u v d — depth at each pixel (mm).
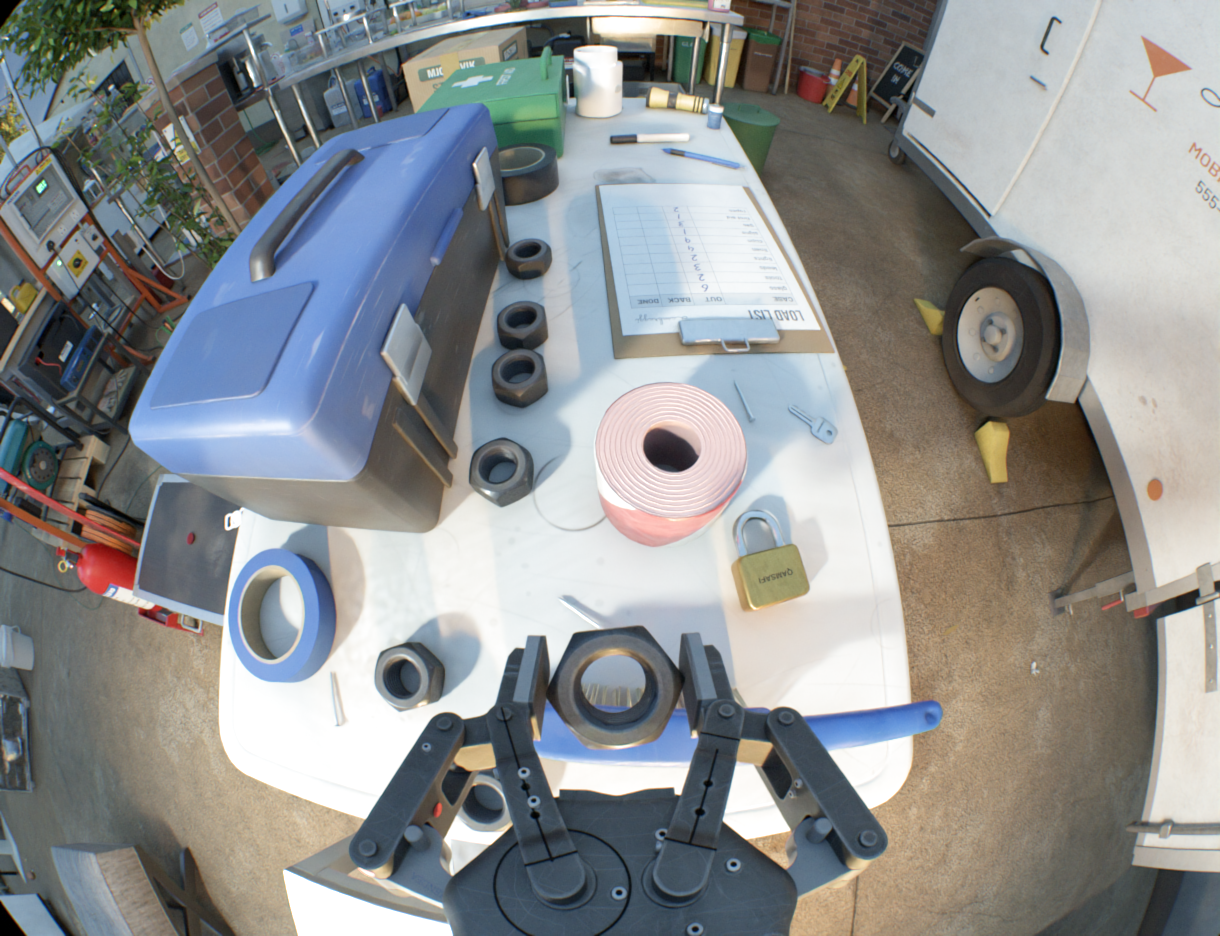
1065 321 729
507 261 423
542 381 352
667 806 87
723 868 69
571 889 60
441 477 307
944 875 611
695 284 430
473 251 352
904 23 1931
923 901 580
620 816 85
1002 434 1126
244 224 1192
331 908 197
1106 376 701
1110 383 688
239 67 782
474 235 347
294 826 671
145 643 821
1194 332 347
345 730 245
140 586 614
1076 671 834
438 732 106
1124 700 730
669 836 73
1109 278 614
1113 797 543
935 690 880
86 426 1044
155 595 612
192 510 715
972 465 1177
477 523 321
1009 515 1097
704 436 277
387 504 244
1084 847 481
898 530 1083
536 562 310
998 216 1022
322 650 260
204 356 171
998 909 480
